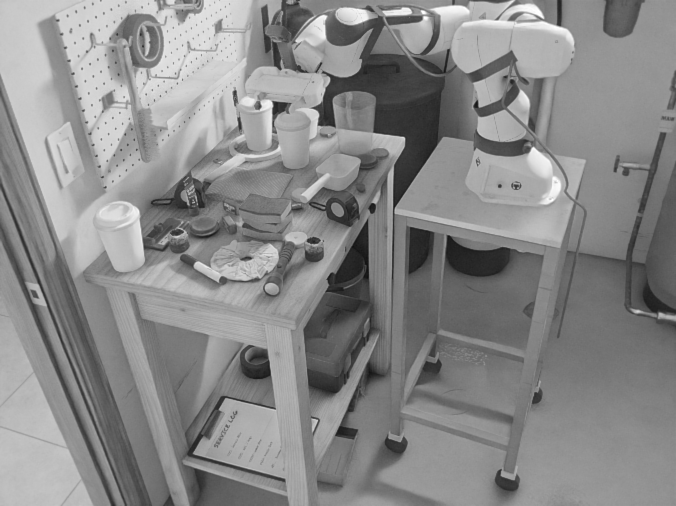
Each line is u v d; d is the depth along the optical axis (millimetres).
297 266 1423
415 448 2118
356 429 2185
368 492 1998
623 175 2521
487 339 2498
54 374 1485
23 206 1232
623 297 2660
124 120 1454
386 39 2649
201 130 1809
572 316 2582
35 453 2154
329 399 2007
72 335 1430
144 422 1802
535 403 2234
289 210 1494
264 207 1465
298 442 1571
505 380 2333
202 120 1804
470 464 2064
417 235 2720
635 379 2316
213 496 2006
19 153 1199
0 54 1141
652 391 2271
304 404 1526
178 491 1924
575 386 2300
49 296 1349
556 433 2146
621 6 2153
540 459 2070
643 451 2080
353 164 1710
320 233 1518
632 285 2717
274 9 2093
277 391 1484
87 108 1337
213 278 1386
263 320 1322
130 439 1751
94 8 1305
